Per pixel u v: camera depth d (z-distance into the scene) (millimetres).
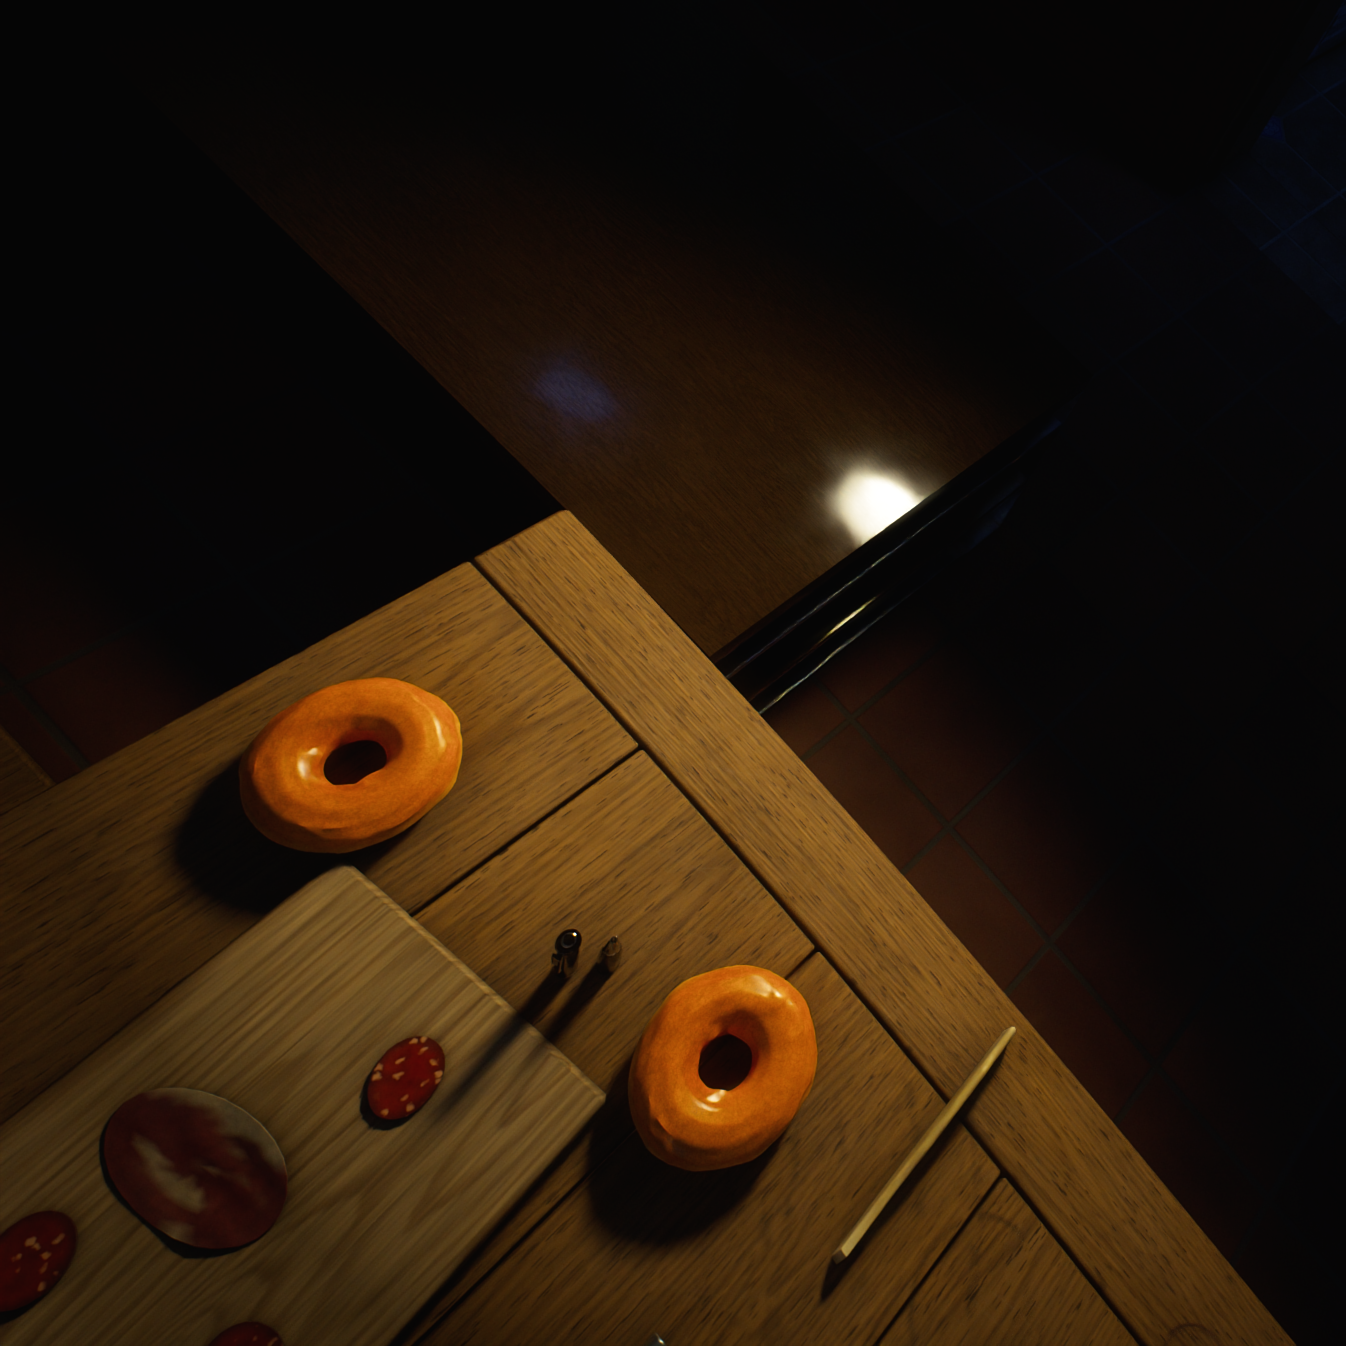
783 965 792
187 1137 647
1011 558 1885
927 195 2217
